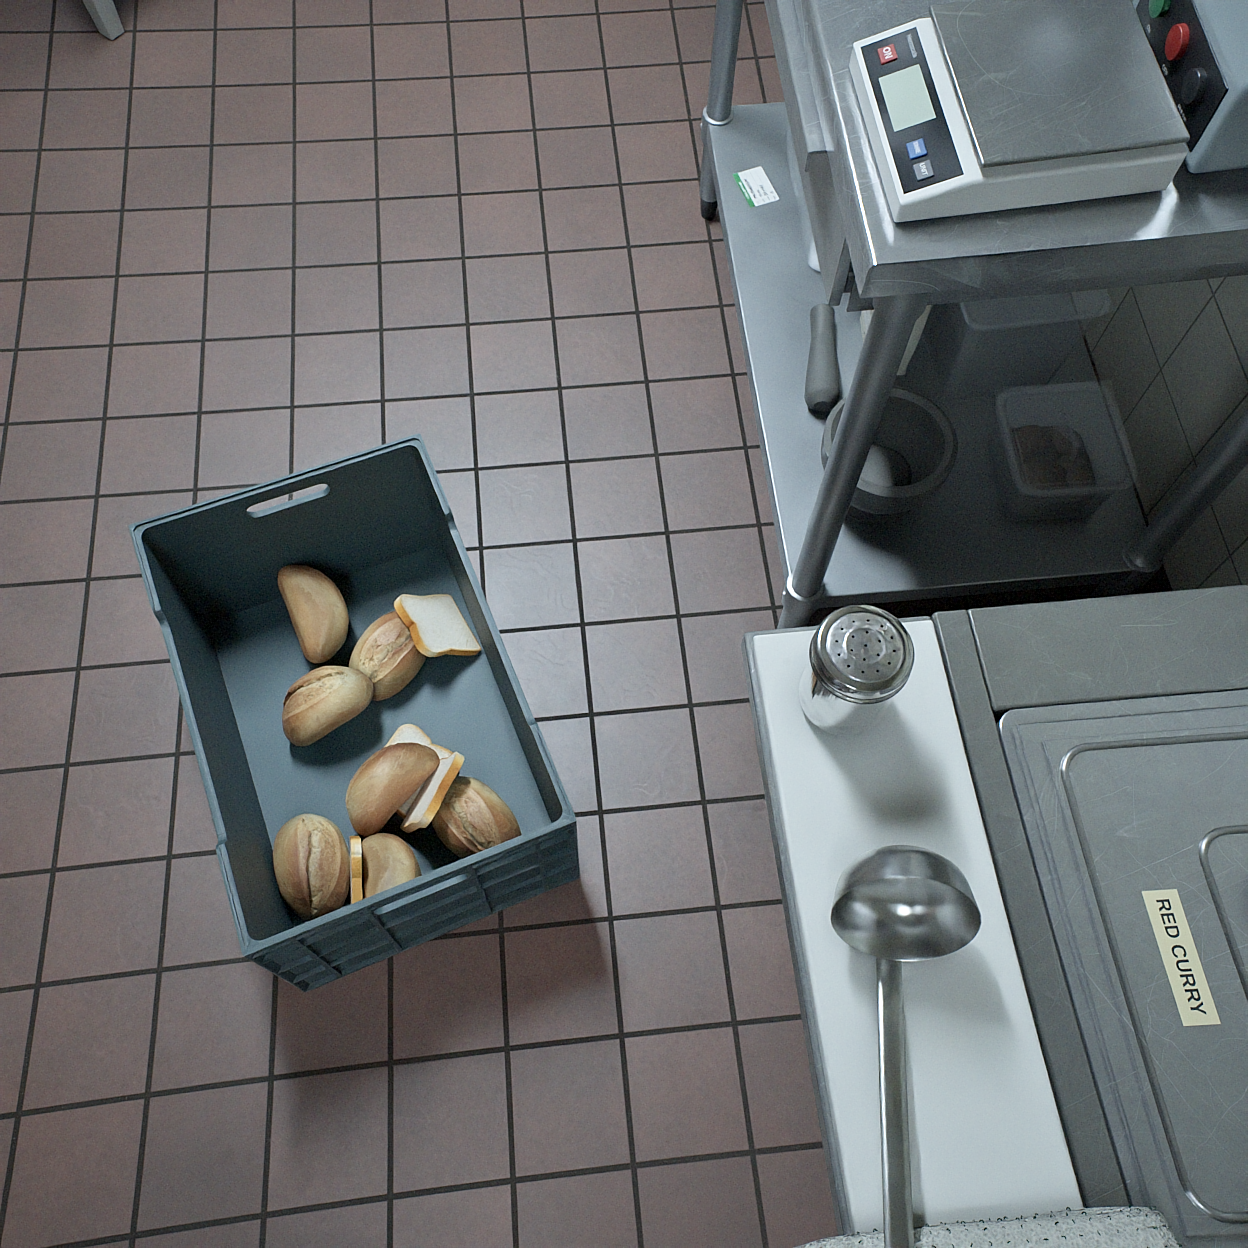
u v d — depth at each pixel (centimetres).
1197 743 80.5
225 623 180.9
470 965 159.9
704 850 167.1
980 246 98.3
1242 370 149.2
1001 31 101.1
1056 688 83.2
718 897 164.3
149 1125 151.4
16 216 216.4
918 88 100.9
